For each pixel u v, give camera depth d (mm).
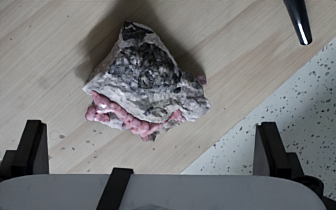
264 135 272
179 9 364
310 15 390
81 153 381
